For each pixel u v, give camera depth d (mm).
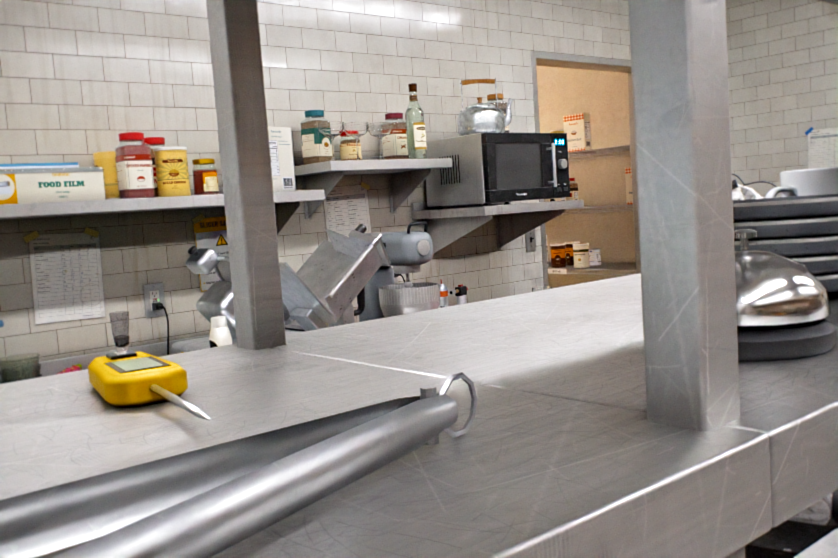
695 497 256
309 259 2721
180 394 407
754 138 4839
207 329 2980
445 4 3668
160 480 228
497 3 3874
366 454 244
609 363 421
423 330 577
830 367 378
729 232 298
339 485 234
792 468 296
